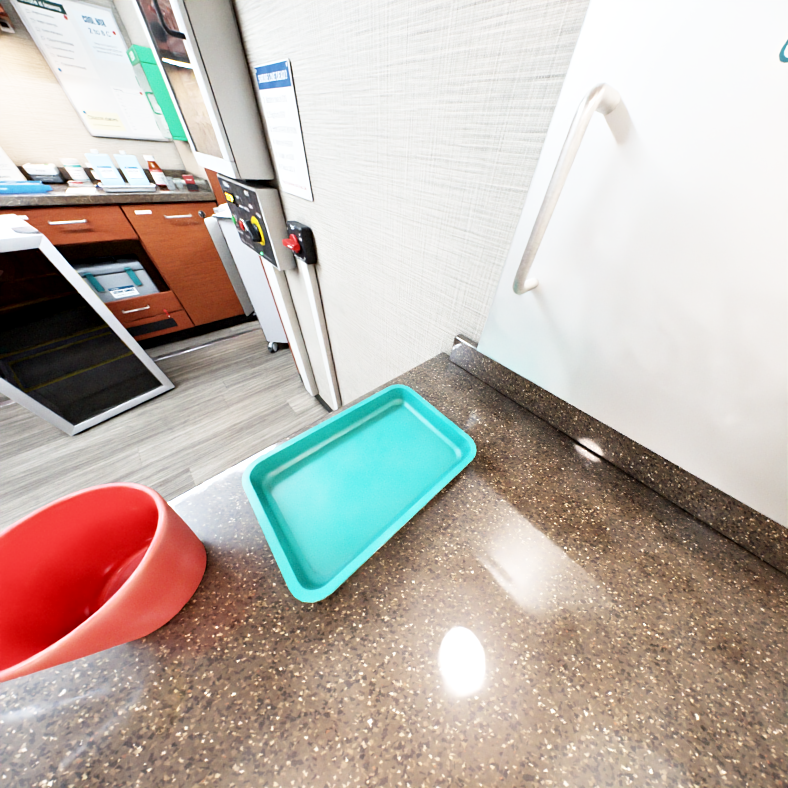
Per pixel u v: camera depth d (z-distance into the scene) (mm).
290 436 342
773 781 172
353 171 476
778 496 176
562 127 171
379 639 208
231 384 1631
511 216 315
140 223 1433
